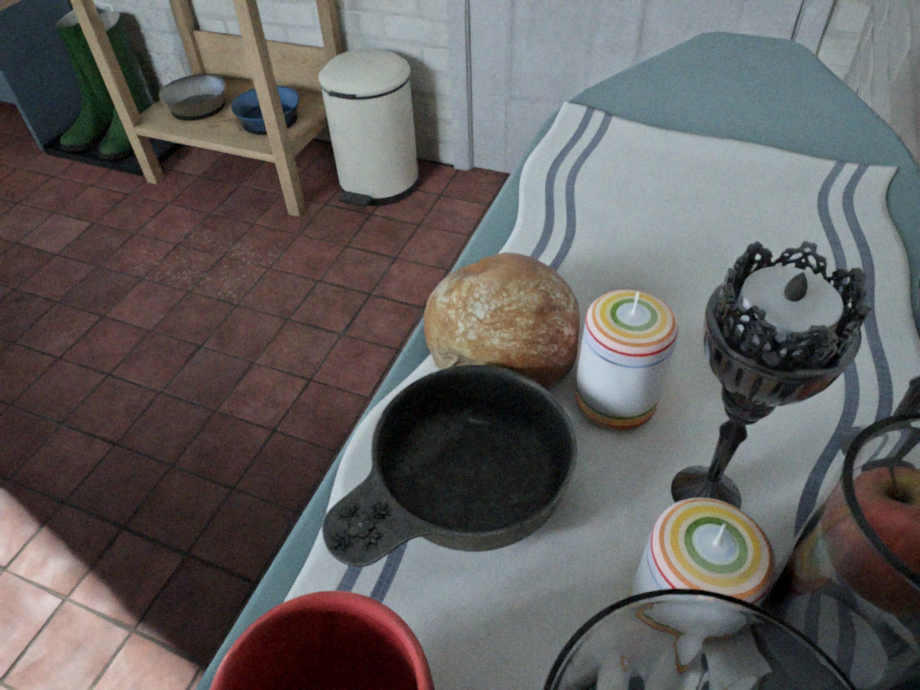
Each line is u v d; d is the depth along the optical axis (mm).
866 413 412
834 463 390
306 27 2072
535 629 336
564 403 429
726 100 670
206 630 1236
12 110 2611
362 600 264
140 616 1260
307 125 2032
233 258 1950
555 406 382
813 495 376
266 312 1793
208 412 1575
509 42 1861
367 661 308
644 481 389
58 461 1503
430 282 1837
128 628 1247
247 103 2075
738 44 750
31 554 1355
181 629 1239
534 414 402
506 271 417
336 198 2121
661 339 364
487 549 347
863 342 450
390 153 1970
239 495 1421
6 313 1836
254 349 1702
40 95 2332
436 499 383
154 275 1913
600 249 527
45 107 2360
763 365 266
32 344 1752
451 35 1891
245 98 2068
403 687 303
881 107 1104
